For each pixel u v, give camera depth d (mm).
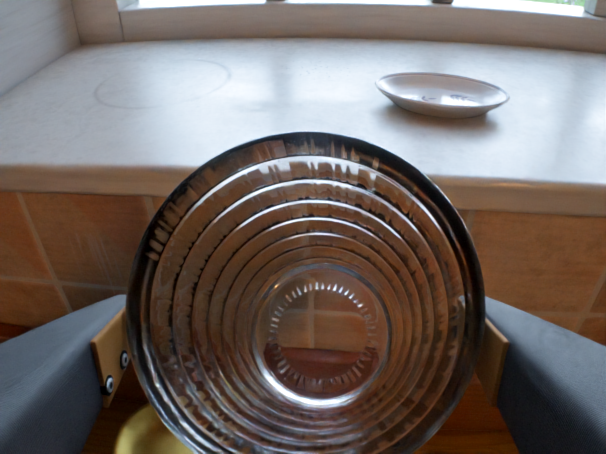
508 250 286
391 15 436
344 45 429
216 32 464
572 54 416
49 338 87
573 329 324
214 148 269
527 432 79
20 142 288
